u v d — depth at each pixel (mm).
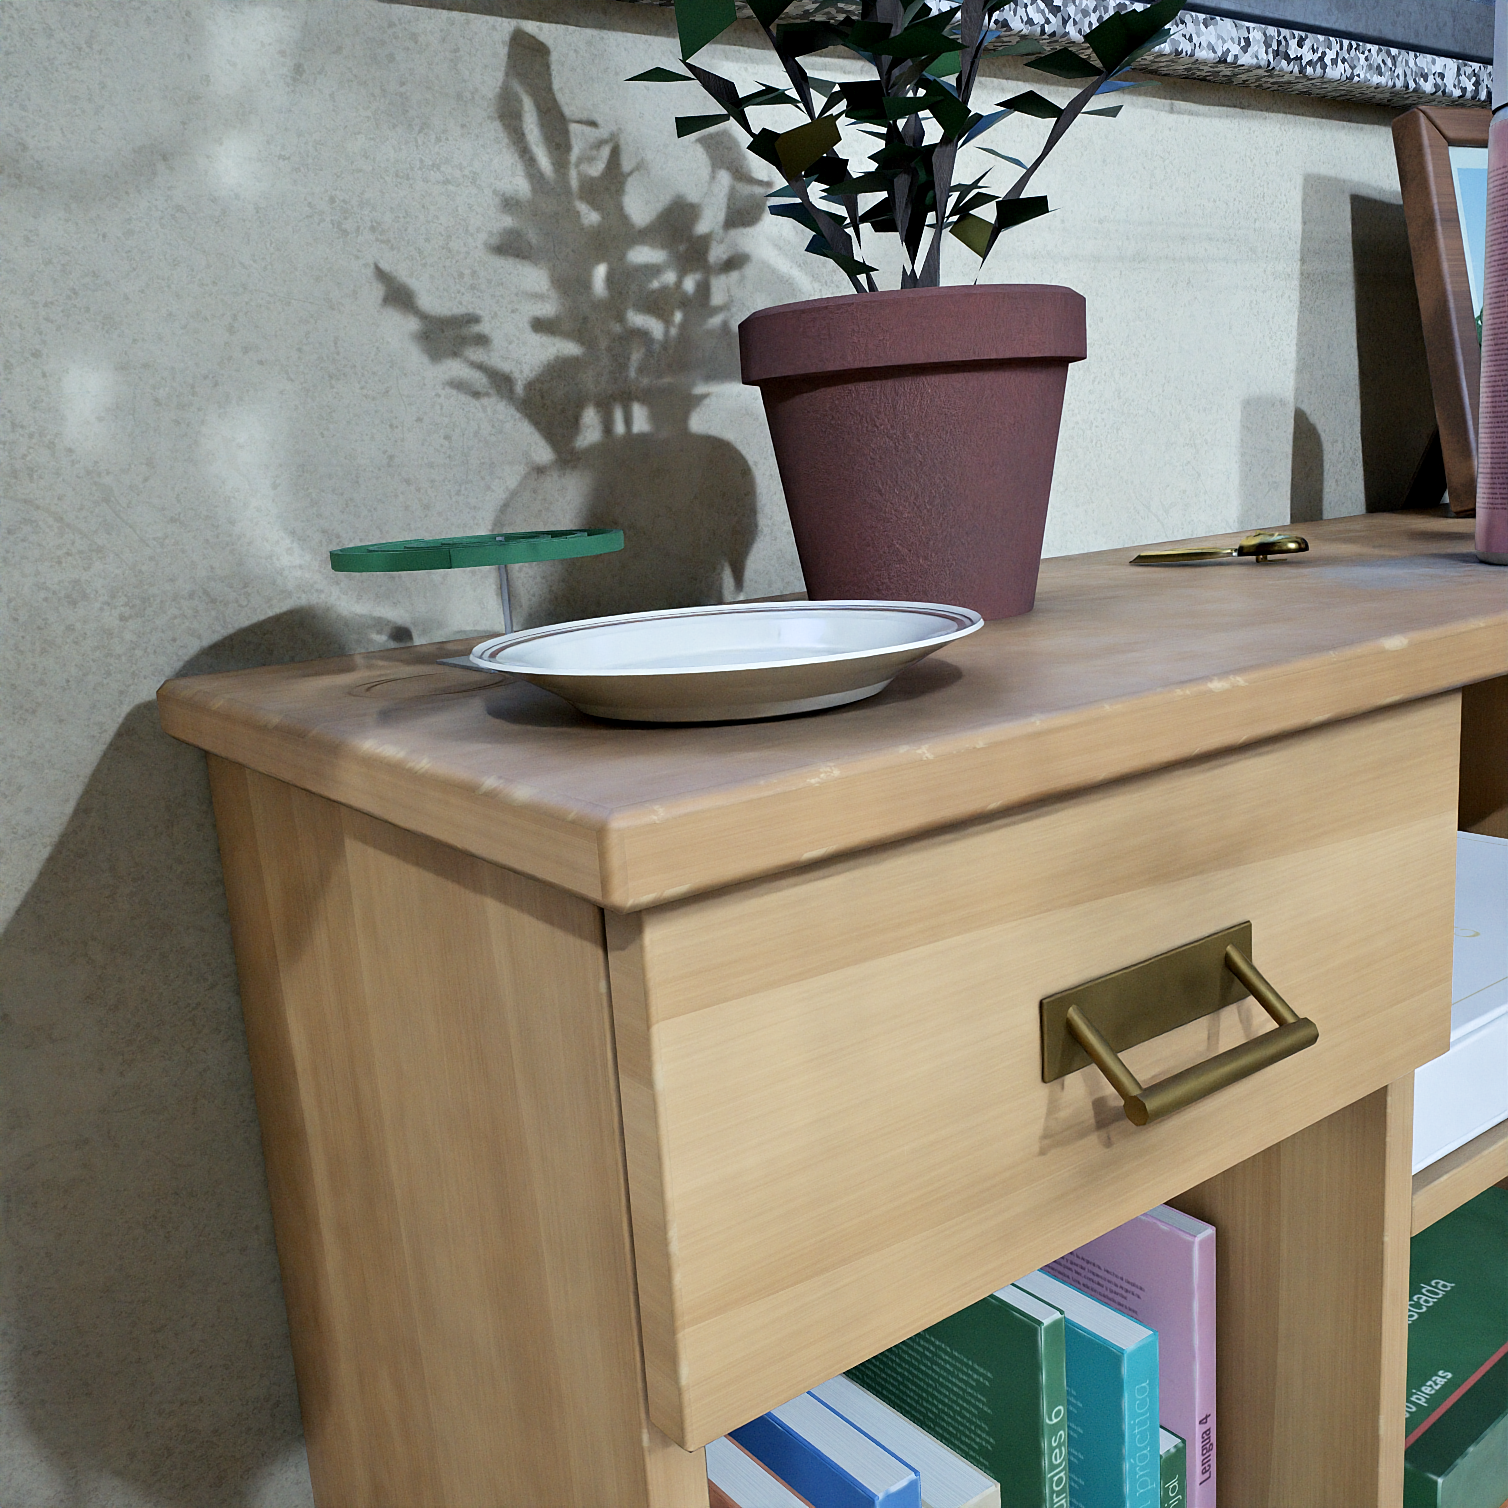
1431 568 623
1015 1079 390
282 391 573
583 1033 344
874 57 529
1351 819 469
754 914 331
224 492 565
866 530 538
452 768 348
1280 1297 598
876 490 530
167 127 536
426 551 468
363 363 590
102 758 551
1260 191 904
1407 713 480
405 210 592
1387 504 1027
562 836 303
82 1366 575
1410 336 1018
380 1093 465
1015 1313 563
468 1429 454
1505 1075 610
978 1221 389
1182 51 796
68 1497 578
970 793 346
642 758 339
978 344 505
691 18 482
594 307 647
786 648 450
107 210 528
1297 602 540
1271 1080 461
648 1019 320
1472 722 918
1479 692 911
